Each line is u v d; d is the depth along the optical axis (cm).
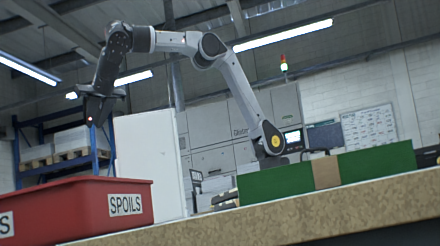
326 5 753.3
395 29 721.9
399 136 703.1
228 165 554.3
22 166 749.4
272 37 581.6
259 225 42.5
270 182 45.8
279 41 765.5
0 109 671.5
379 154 45.5
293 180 45.6
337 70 737.0
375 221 40.1
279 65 760.8
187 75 798.3
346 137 721.4
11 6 513.0
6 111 767.4
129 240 45.4
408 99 705.5
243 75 113.4
